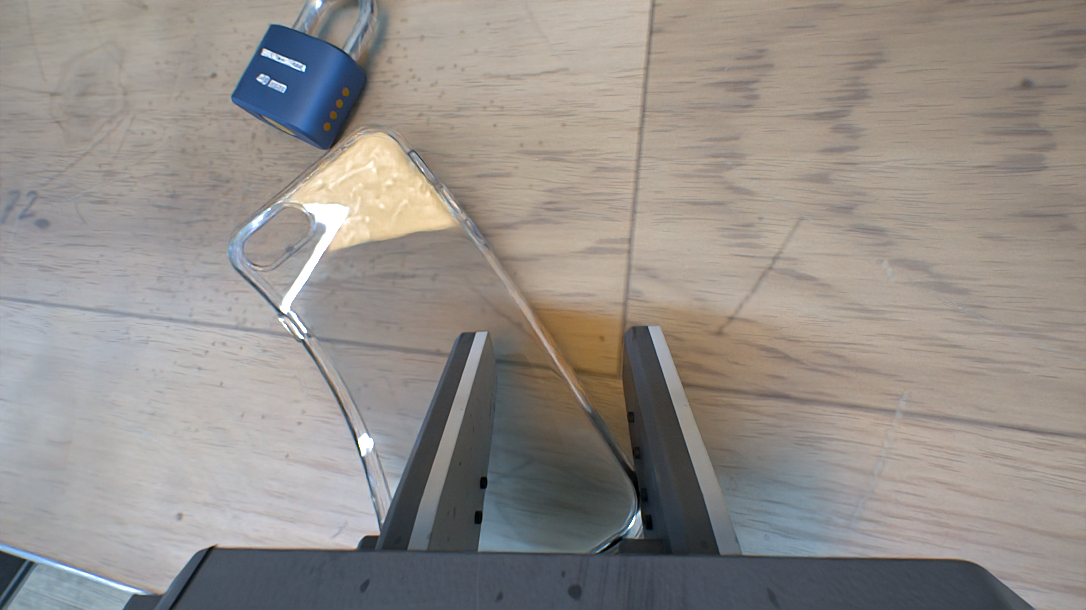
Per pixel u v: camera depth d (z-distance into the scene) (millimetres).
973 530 100
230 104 173
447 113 149
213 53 179
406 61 157
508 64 147
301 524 138
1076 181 106
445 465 72
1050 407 100
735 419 115
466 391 88
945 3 119
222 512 145
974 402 104
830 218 117
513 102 144
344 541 134
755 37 129
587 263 130
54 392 170
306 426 143
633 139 133
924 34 119
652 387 85
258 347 152
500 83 146
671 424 76
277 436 145
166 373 159
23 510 165
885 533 104
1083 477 97
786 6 129
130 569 150
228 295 158
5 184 196
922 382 107
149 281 168
